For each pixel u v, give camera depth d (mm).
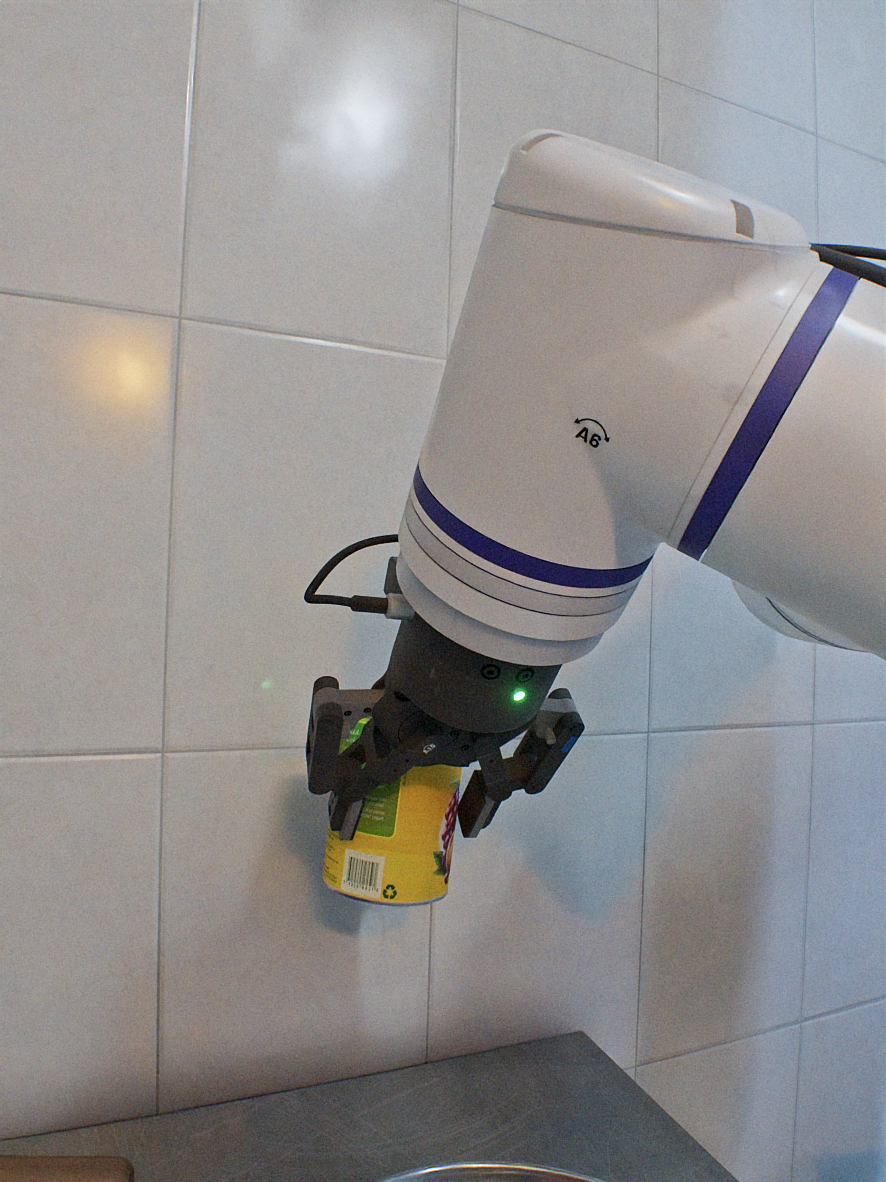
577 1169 441
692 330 202
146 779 499
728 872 684
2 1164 368
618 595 275
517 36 609
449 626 283
